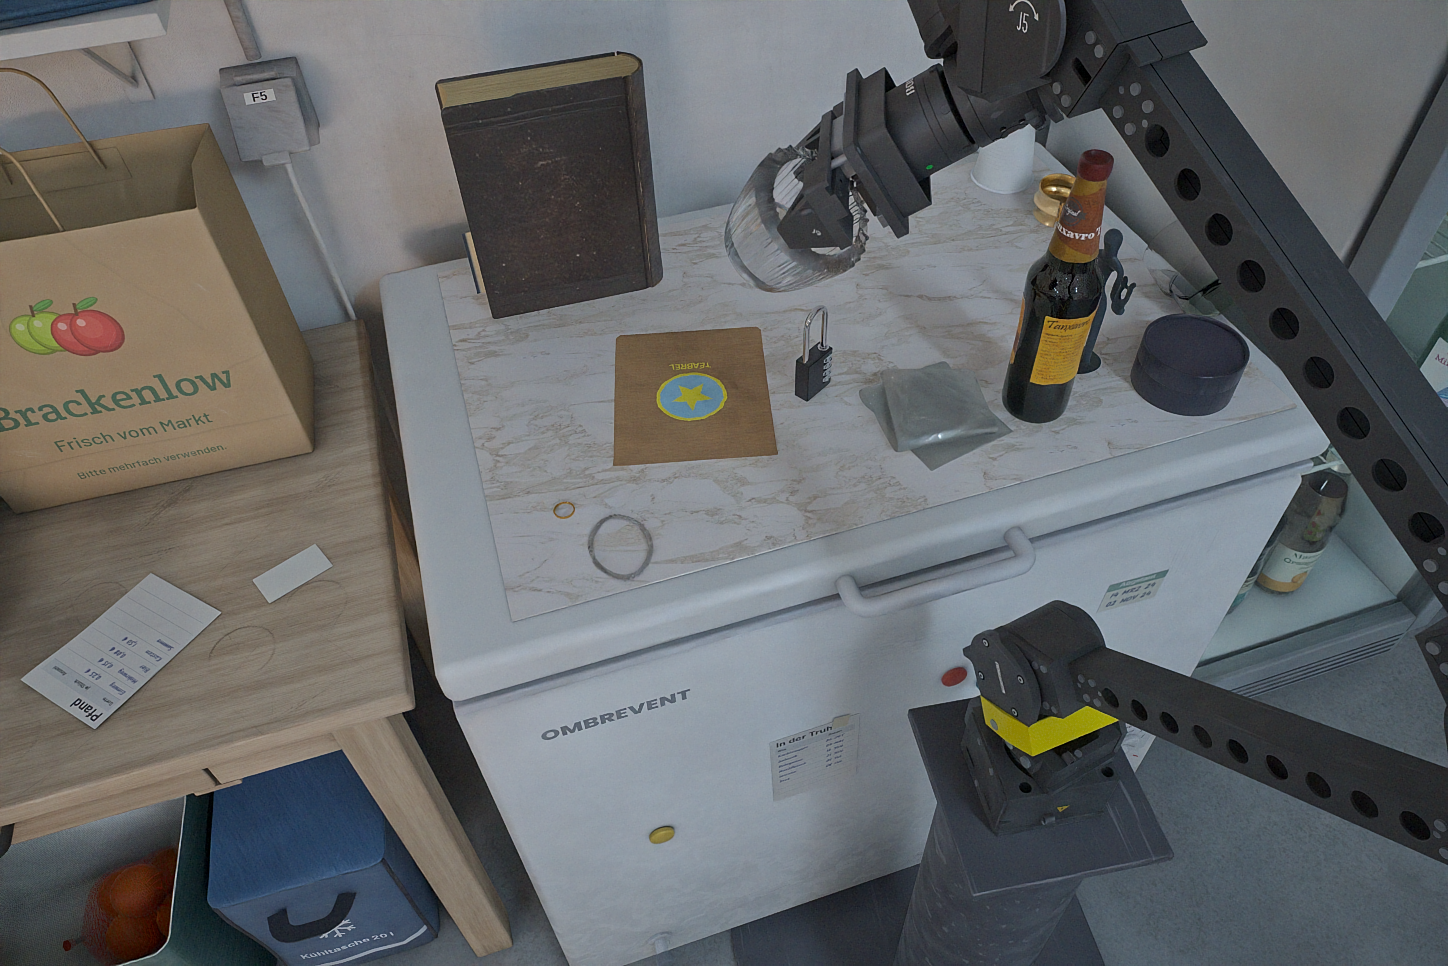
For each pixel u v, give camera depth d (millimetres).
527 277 1120
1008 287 1158
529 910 1552
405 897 1403
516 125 993
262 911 1303
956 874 939
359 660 966
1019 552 924
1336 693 1761
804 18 1259
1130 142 506
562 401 1051
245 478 1135
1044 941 1030
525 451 1003
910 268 1188
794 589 900
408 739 1102
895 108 605
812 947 1491
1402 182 919
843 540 916
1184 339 1015
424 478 985
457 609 878
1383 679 1777
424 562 917
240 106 1054
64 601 1025
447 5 1120
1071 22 492
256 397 1083
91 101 1078
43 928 1553
